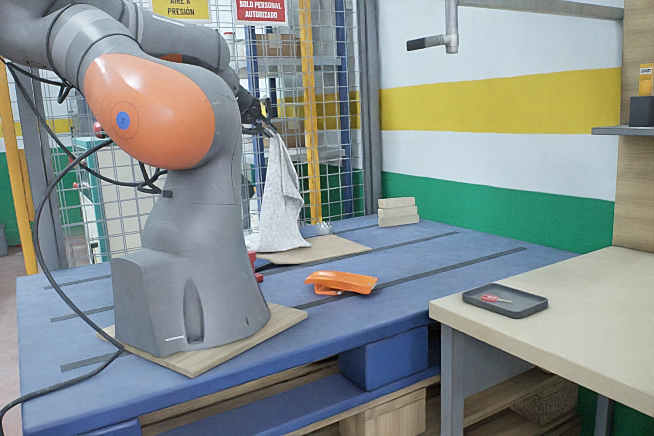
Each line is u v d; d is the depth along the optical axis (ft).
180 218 2.730
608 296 2.916
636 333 2.438
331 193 7.520
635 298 2.862
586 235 4.158
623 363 2.171
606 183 3.944
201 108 2.566
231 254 2.831
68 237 19.025
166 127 2.451
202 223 2.736
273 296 3.567
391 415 3.236
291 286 3.752
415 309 3.209
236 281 2.840
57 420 2.187
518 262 4.019
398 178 6.145
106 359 2.730
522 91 4.477
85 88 2.694
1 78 4.374
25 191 4.603
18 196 4.583
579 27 3.931
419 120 5.675
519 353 2.475
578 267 3.448
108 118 2.502
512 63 4.519
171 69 2.585
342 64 6.452
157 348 2.613
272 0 5.298
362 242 4.868
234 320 2.788
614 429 4.174
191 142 2.564
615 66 3.740
